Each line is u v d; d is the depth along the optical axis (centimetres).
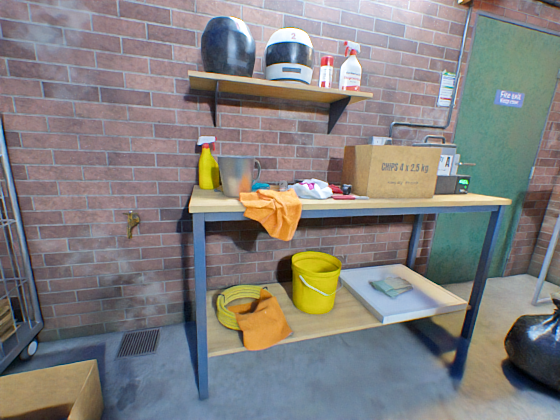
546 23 177.8
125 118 120.9
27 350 121.1
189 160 133.5
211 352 105.5
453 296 148.6
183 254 144.6
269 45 114.1
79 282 132.7
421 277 170.6
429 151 117.7
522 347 120.6
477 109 178.9
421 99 164.2
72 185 121.4
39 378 91.5
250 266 158.4
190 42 120.9
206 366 103.9
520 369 121.8
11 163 112.9
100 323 140.7
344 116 152.0
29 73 107.3
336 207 102.0
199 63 124.1
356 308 140.2
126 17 112.0
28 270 120.3
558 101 199.5
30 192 117.4
